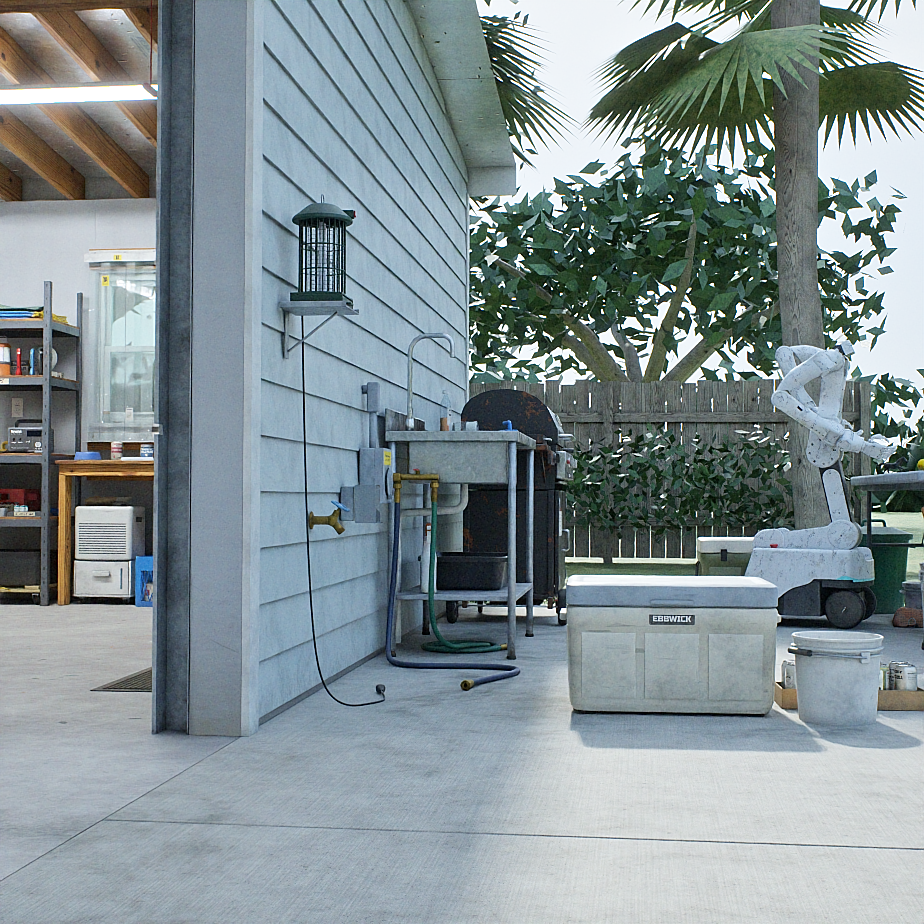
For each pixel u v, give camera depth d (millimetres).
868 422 12872
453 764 3213
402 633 5903
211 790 2919
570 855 2402
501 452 5337
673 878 2260
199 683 3590
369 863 2344
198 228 3616
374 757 3295
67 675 4766
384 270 5520
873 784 3009
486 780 3034
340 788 2944
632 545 13253
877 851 2439
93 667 4990
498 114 7333
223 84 3615
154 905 2099
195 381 3608
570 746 3452
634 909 2089
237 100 3609
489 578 5637
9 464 8236
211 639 3589
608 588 3938
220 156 3612
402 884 2218
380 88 5406
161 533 3639
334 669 4597
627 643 3934
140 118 7092
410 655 5409
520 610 7572
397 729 3692
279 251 3903
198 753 3337
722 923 2023
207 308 3608
